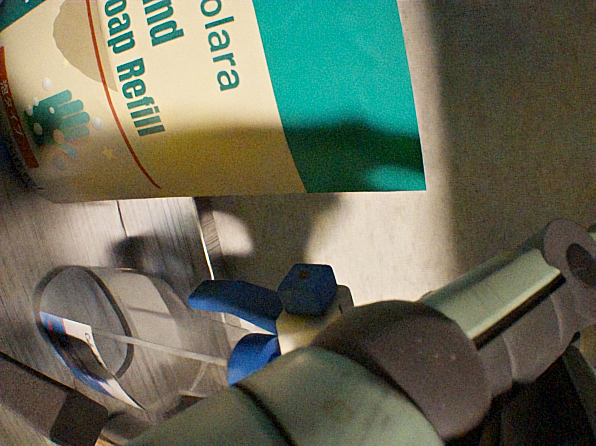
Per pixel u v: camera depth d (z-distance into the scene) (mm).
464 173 212
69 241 281
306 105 154
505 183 203
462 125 204
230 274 311
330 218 257
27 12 182
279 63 150
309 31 143
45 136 204
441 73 200
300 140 162
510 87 187
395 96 144
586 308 52
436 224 228
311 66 148
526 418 53
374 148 155
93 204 300
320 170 167
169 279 318
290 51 148
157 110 174
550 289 51
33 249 256
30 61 187
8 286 239
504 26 178
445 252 231
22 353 244
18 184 247
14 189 244
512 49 180
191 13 152
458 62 194
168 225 299
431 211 227
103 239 307
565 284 52
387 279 253
